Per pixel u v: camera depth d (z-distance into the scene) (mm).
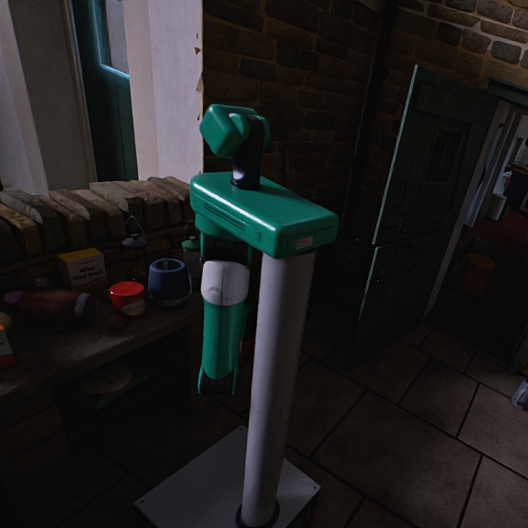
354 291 3090
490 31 2387
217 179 847
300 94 2253
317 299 3262
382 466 2085
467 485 2144
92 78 2303
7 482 1253
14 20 2018
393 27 2603
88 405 1531
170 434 1882
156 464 1744
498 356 3346
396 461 2138
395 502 1933
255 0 1739
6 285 1353
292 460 1959
